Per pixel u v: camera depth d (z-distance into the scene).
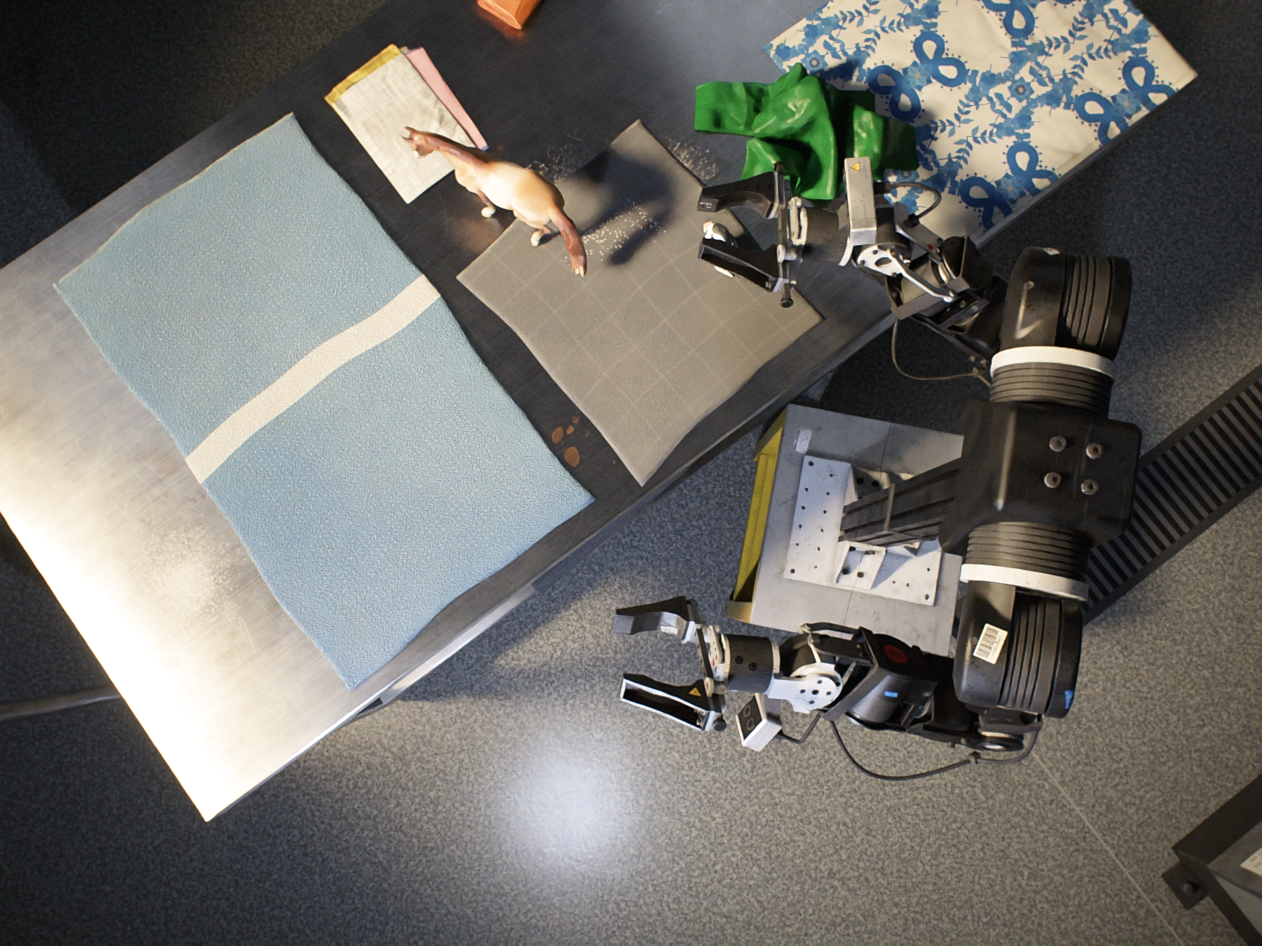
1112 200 2.089
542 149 1.183
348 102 1.185
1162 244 2.076
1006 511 0.773
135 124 2.123
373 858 1.923
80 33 2.151
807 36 1.199
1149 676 1.960
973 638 0.781
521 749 1.948
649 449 1.134
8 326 1.158
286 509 1.124
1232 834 1.821
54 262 1.168
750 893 1.910
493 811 1.933
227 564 1.120
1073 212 2.086
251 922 1.908
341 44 1.202
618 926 1.904
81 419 1.143
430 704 1.960
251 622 1.112
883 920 1.903
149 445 1.139
